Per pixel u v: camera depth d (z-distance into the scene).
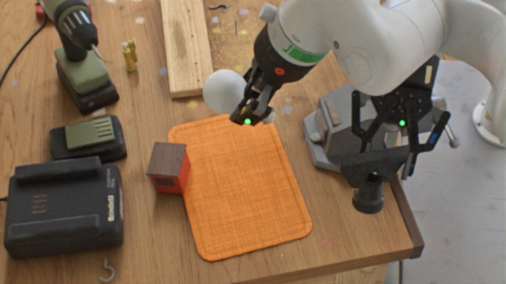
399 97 0.927
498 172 1.322
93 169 1.054
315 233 1.064
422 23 0.678
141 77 1.259
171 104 1.220
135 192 1.112
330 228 1.069
